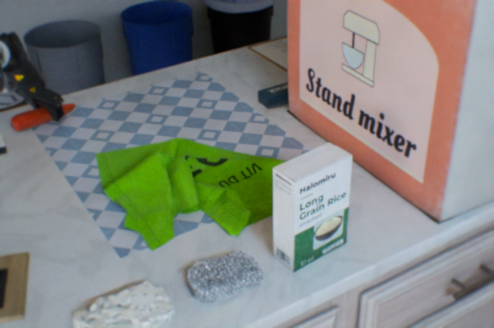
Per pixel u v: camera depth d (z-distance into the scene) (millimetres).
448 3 973
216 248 1111
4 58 1252
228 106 1548
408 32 1068
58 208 1225
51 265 1089
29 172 1335
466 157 1088
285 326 1050
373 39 1153
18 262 1081
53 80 3020
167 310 964
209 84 1653
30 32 3118
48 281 1056
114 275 1063
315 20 1299
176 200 1224
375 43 1152
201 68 1740
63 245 1132
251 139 1414
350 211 1186
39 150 1408
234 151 1371
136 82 1680
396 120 1162
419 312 1217
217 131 1449
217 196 1215
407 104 1122
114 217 1194
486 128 1078
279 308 987
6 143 1439
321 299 1025
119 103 1582
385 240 1113
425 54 1049
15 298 1009
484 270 1248
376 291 1127
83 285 1045
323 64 1319
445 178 1093
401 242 1107
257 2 3342
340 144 1348
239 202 1212
